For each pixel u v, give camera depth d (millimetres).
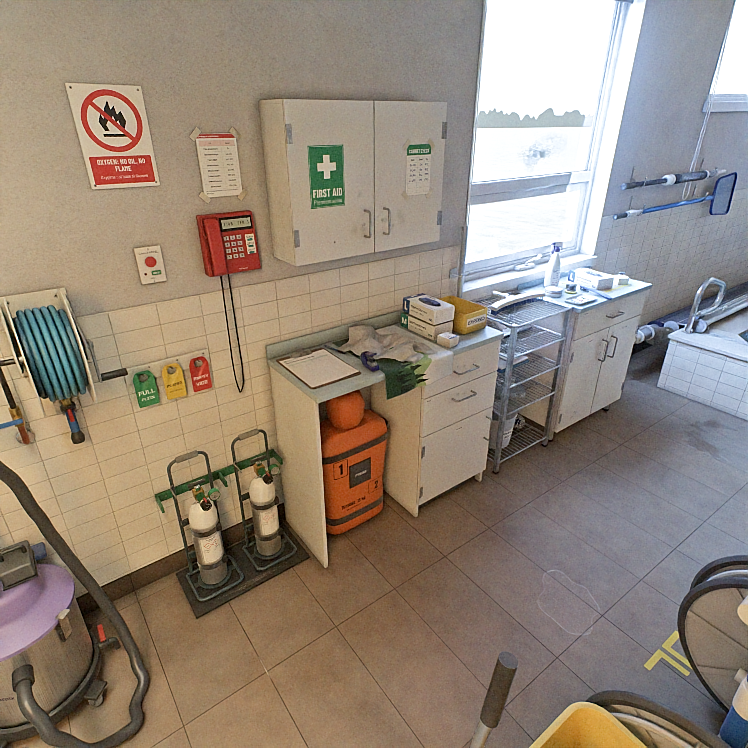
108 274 1662
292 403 2045
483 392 2466
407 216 2079
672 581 2198
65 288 1604
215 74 1639
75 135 1481
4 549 1551
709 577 1759
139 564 2130
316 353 2164
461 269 2563
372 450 2330
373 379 1969
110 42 1454
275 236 1926
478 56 2229
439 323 2300
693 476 2833
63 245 1560
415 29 2003
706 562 2291
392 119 1873
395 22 1943
